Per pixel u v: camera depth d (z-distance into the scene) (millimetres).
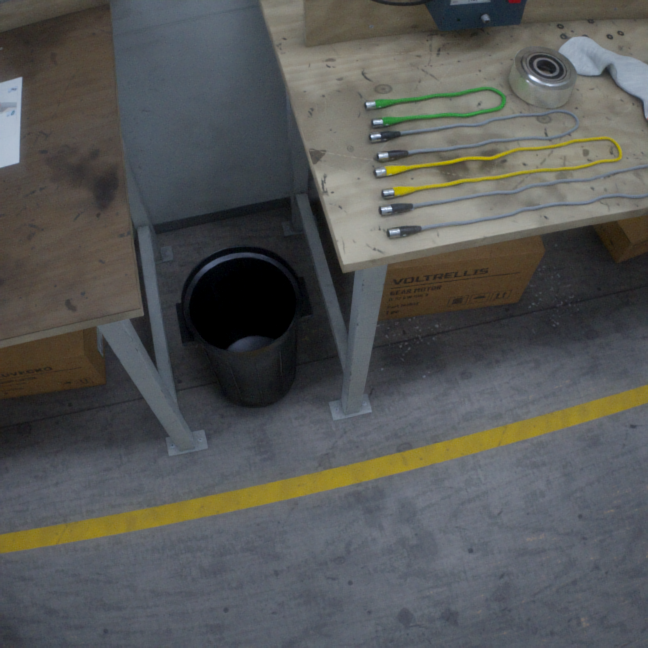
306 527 1647
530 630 1535
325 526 1648
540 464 1712
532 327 1873
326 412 1770
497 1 1023
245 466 1710
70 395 1782
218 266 1509
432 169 1031
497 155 1038
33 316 924
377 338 1857
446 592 1579
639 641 1510
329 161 1035
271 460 1717
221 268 1523
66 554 1605
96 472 1696
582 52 1136
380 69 1121
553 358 1835
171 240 1982
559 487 1685
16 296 937
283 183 1924
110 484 1684
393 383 1804
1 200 1009
